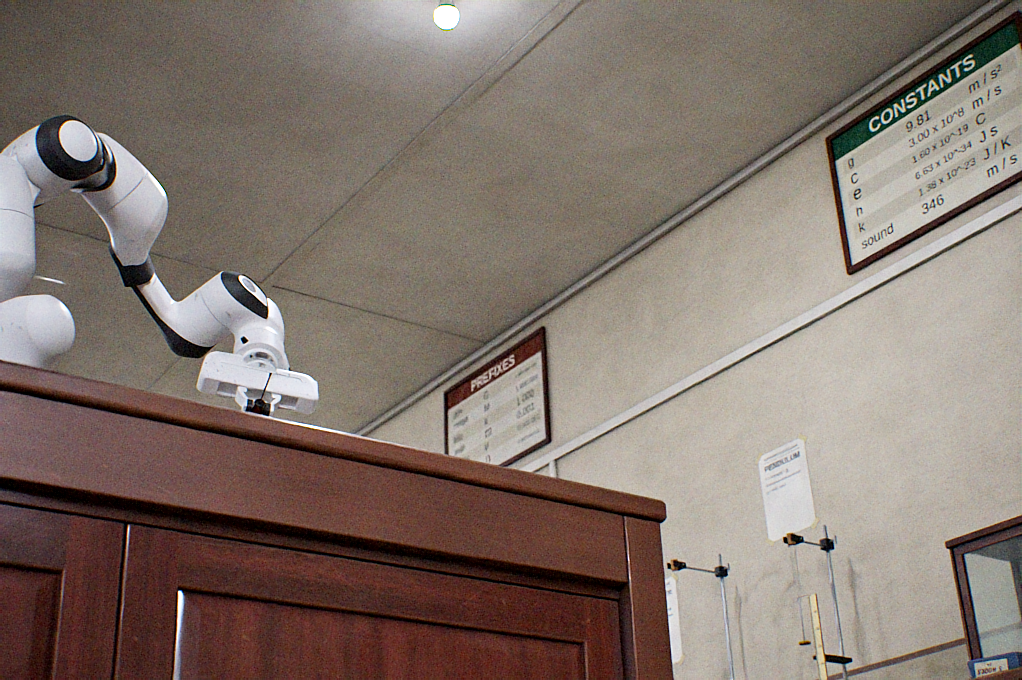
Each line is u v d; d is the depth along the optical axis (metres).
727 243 5.034
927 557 3.995
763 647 4.448
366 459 1.572
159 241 5.299
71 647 1.323
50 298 2.057
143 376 6.367
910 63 4.443
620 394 5.362
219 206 5.094
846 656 4.161
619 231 5.371
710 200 5.137
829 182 4.667
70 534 1.364
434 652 1.553
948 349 4.098
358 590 1.528
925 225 4.255
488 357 6.223
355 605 1.519
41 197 2.245
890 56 4.453
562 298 5.787
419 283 5.680
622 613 1.728
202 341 2.450
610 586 1.738
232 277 2.438
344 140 4.749
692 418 4.981
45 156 2.170
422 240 5.372
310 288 5.681
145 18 4.142
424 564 1.590
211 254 5.403
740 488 4.697
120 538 1.392
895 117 4.472
